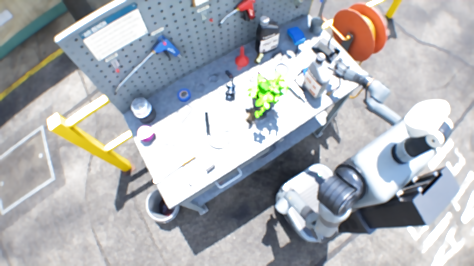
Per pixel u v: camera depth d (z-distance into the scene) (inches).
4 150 79.35
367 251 66.89
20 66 93.63
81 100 85.87
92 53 30.84
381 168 26.04
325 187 27.40
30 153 78.67
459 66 90.39
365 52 52.08
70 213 71.65
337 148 78.21
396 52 91.82
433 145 19.77
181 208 72.64
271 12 46.43
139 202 73.22
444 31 97.71
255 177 75.58
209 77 47.76
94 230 69.90
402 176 25.63
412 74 88.14
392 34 95.27
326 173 65.65
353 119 81.58
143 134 42.77
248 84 47.64
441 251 64.77
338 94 46.77
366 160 26.41
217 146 42.80
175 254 68.00
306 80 44.95
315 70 40.70
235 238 69.56
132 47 34.61
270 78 46.14
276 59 49.58
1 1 75.55
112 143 61.38
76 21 99.91
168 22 34.78
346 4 100.95
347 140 79.07
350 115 82.10
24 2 84.91
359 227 36.60
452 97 84.67
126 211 72.15
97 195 73.76
